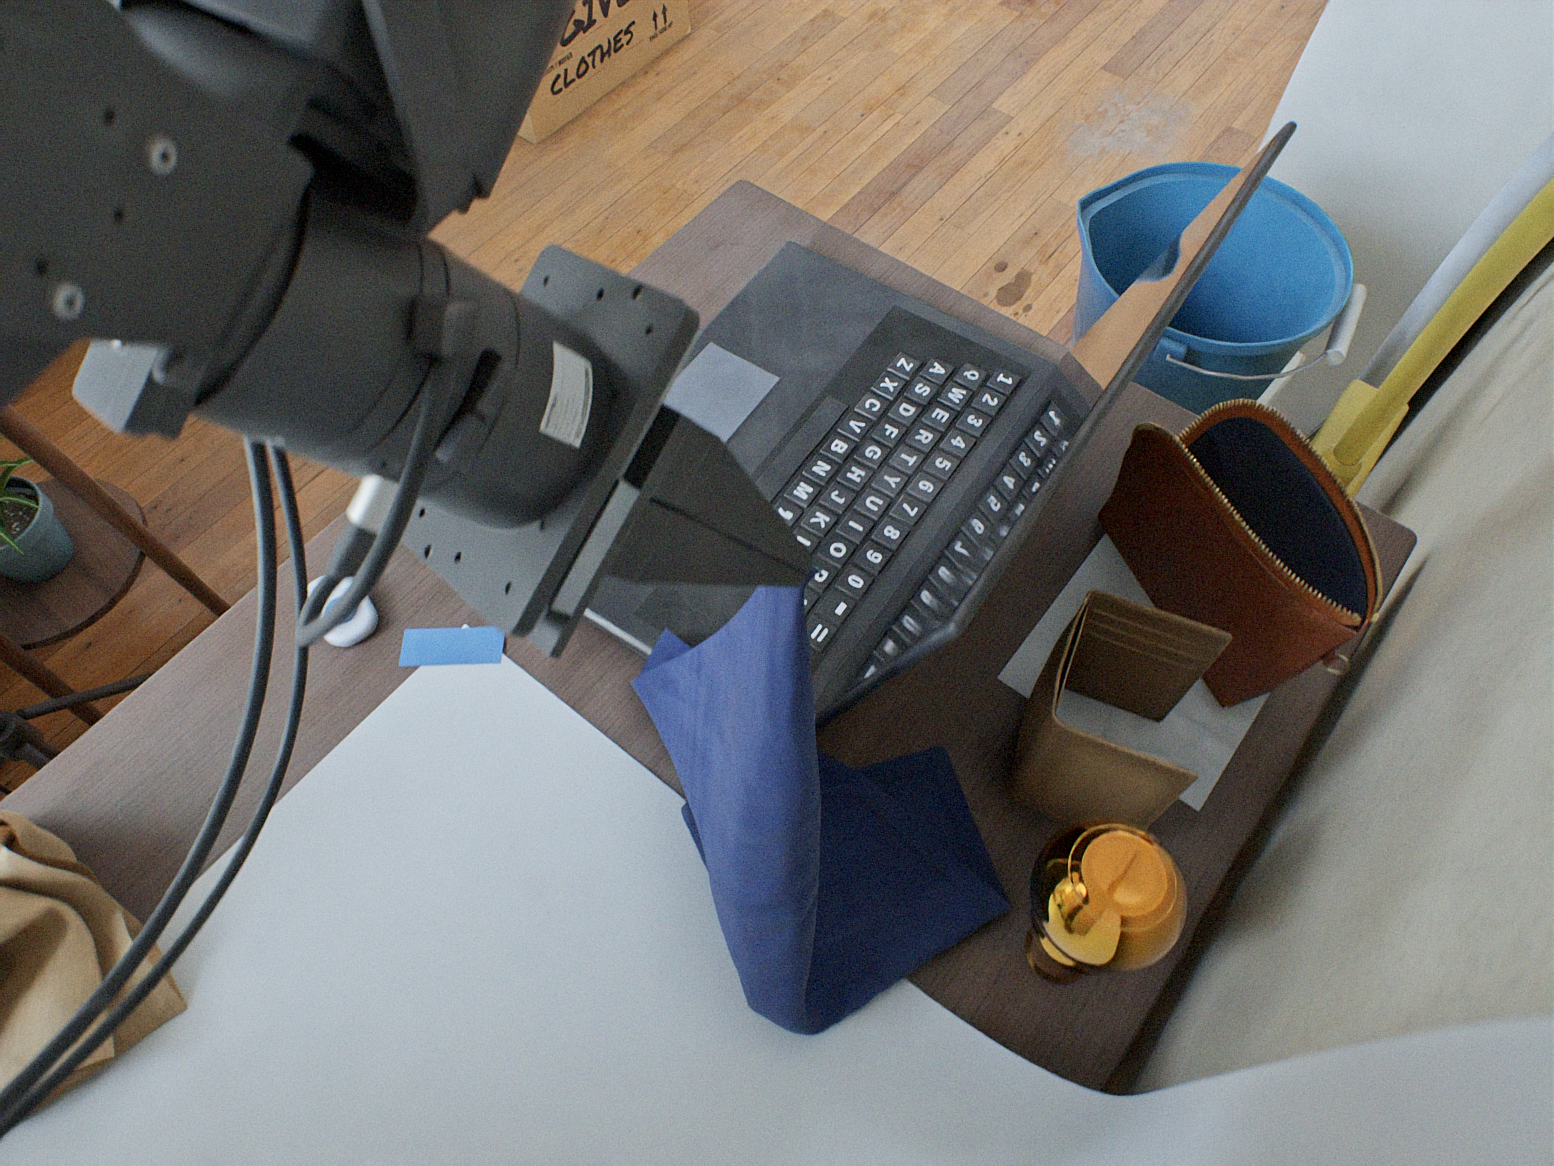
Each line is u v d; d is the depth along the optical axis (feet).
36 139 0.473
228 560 5.010
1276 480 1.864
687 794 1.769
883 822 1.796
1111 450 2.217
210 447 5.367
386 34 0.625
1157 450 1.837
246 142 0.563
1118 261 3.423
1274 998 1.256
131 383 0.687
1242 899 1.735
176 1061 1.646
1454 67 3.232
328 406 0.741
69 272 0.507
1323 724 2.023
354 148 0.717
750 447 2.180
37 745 3.460
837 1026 1.649
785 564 1.155
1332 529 1.768
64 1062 0.843
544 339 0.865
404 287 0.749
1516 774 1.019
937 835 1.798
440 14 0.693
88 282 0.518
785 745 1.332
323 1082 1.624
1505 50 3.147
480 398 0.792
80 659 4.755
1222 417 1.938
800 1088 1.605
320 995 1.691
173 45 0.651
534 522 0.929
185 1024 1.673
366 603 2.030
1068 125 6.509
